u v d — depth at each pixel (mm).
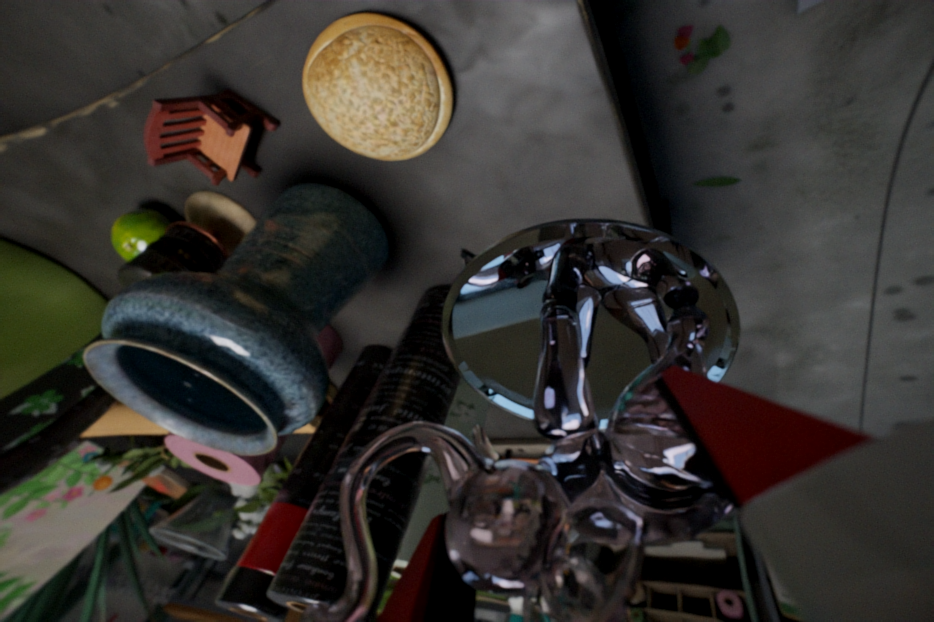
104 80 1390
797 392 1677
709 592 2257
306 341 297
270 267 336
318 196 389
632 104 963
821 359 1540
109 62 1344
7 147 467
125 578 3308
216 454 434
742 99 1042
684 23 964
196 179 441
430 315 433
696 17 953
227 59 346
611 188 354
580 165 347
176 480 1160
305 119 370
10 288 558
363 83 295
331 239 373
